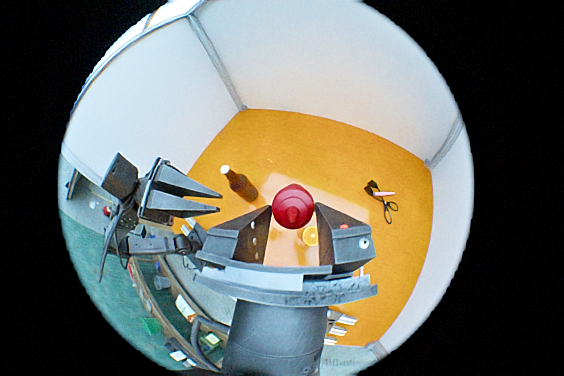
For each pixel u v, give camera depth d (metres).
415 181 0.347
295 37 0.290
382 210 0.383
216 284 0.050
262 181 0.606
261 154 0.680
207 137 0.851
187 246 0.401
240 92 0.813
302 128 0.684
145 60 0.200
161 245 0.328
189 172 0.815
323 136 0.619
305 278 0.058
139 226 2.005
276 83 0.618
